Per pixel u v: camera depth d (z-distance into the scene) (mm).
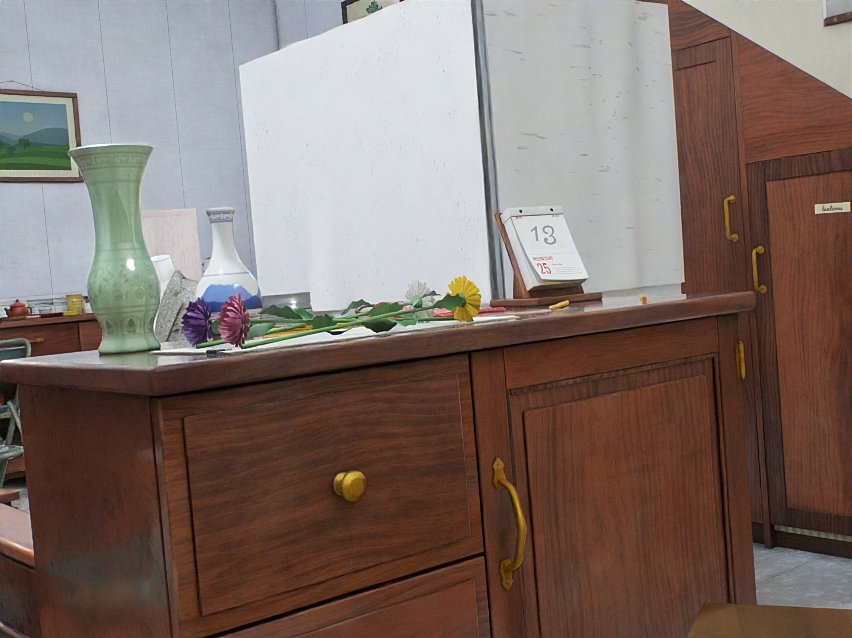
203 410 1017
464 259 2150
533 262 1665
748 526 1571
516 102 2130
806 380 2893
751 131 2949
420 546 1176
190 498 1005
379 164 2350
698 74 3072
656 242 2424
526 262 1676
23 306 5296
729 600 1550
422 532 1178
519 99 2136
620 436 1399
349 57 2391
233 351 1054
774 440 2984
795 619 1190
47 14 5548
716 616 1221
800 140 2836
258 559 1048
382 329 1194
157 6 5936
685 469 1484
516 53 2131
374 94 2340
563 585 1328
